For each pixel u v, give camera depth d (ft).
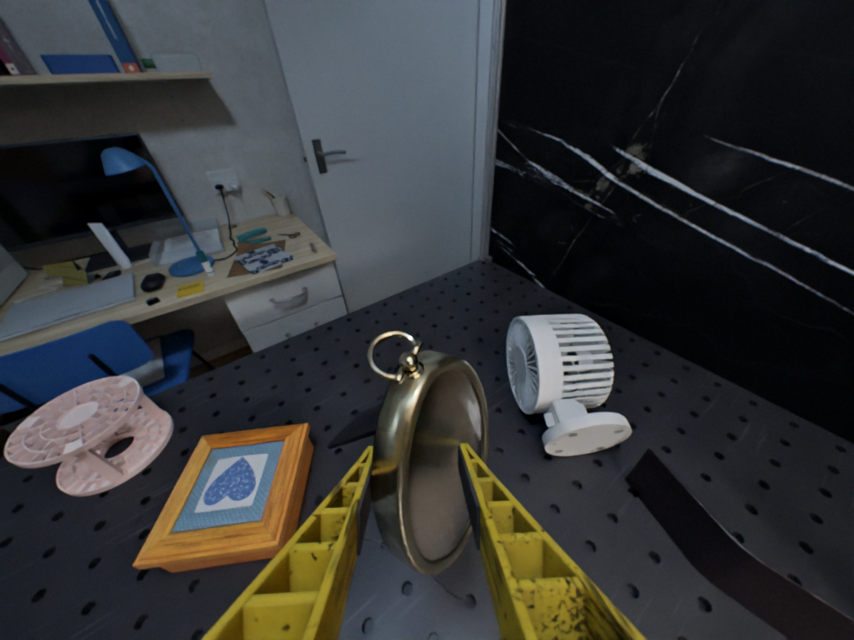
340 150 4.856
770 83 1.272
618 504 1.325
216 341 5.909
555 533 1.251
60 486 1.455
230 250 4.242
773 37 1.222
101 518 1.366
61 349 2.625
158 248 4.377
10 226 3.492
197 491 1.244
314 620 0.198
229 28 4.067
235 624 0.203
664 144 1.630
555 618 0.222
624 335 2.169
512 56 2.113
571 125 1.975
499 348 2.117
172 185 4.480
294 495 1.313
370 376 1.963
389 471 0.361
